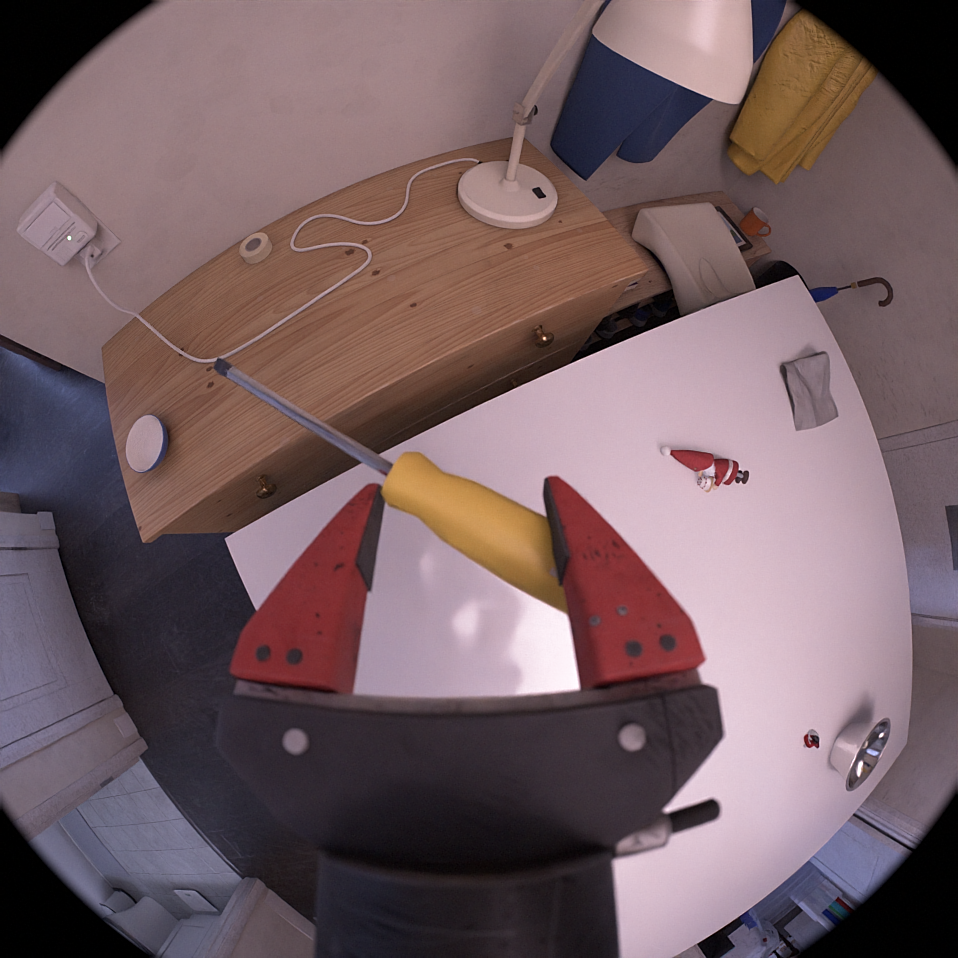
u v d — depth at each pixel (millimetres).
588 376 524
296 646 84
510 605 481
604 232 512
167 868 892
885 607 527
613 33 132
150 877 849
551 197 488
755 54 237
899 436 822
